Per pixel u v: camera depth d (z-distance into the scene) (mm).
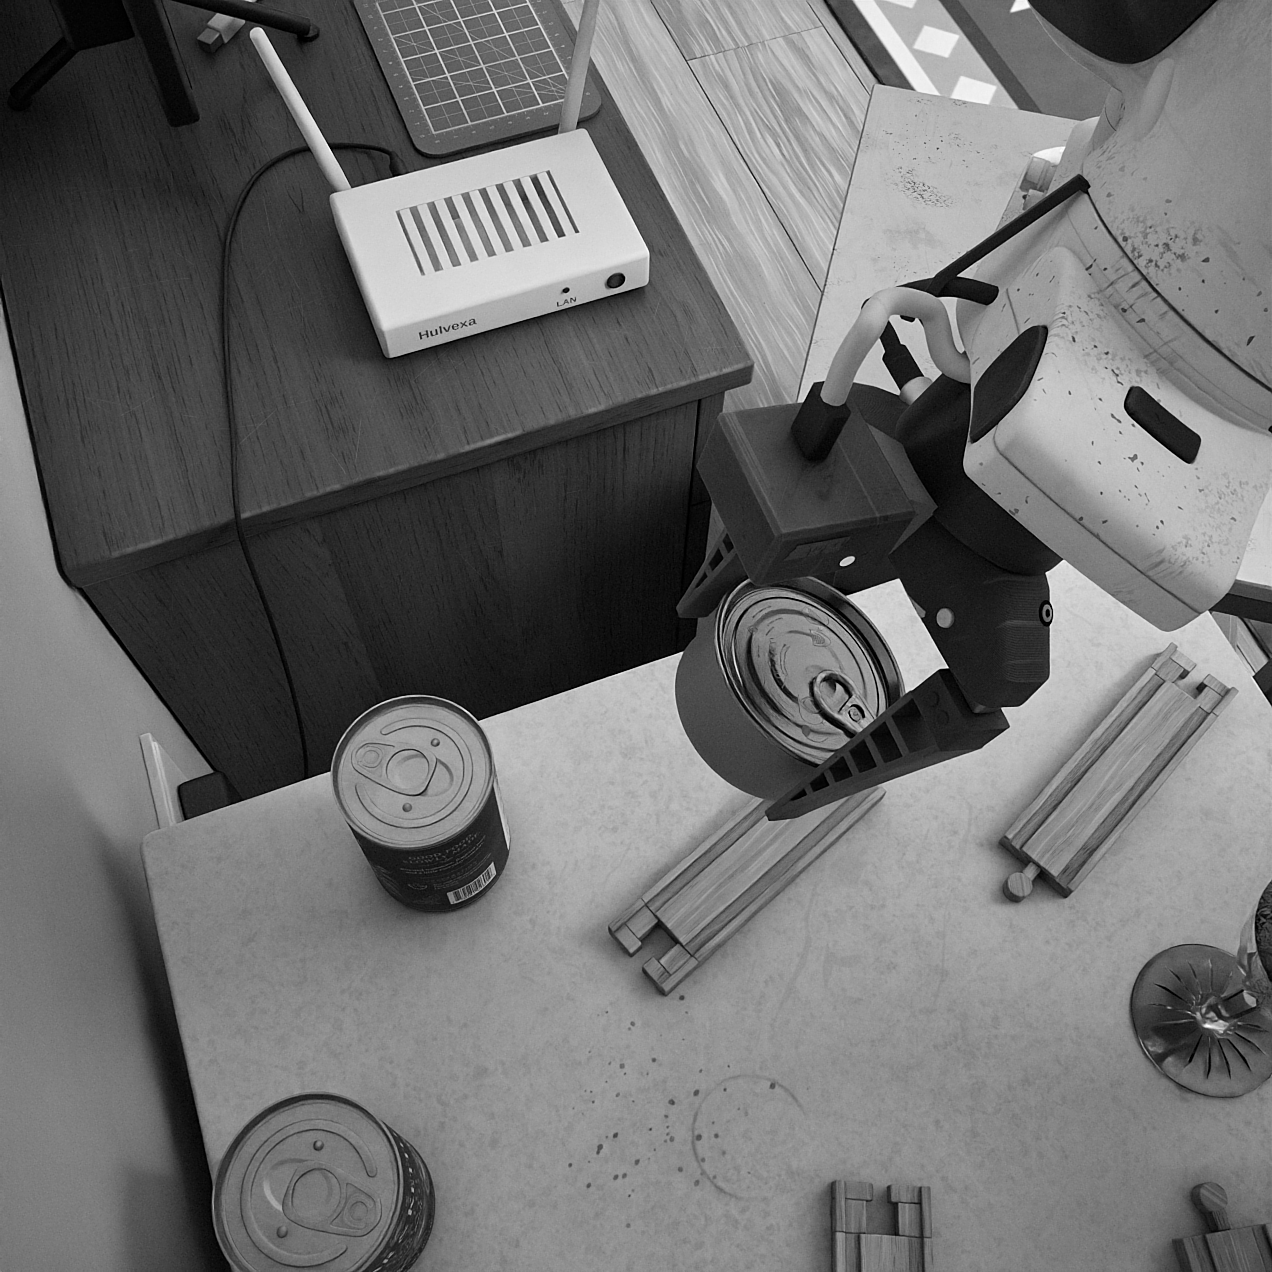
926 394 368
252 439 754
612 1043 580
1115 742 636
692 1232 545
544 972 595
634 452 838
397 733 542
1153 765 634
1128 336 301
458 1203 550
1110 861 621
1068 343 292
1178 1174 557
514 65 896
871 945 602
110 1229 465
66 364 778
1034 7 352
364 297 778
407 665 970
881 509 332
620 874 616
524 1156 558
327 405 766
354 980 592
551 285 772
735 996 590
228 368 774
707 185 1538
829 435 328
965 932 605
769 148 1567
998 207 924
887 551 347
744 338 1432
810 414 329
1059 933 605
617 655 1089
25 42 908
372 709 543
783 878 603
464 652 986
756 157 1560
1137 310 299
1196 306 292
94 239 824
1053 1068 577
